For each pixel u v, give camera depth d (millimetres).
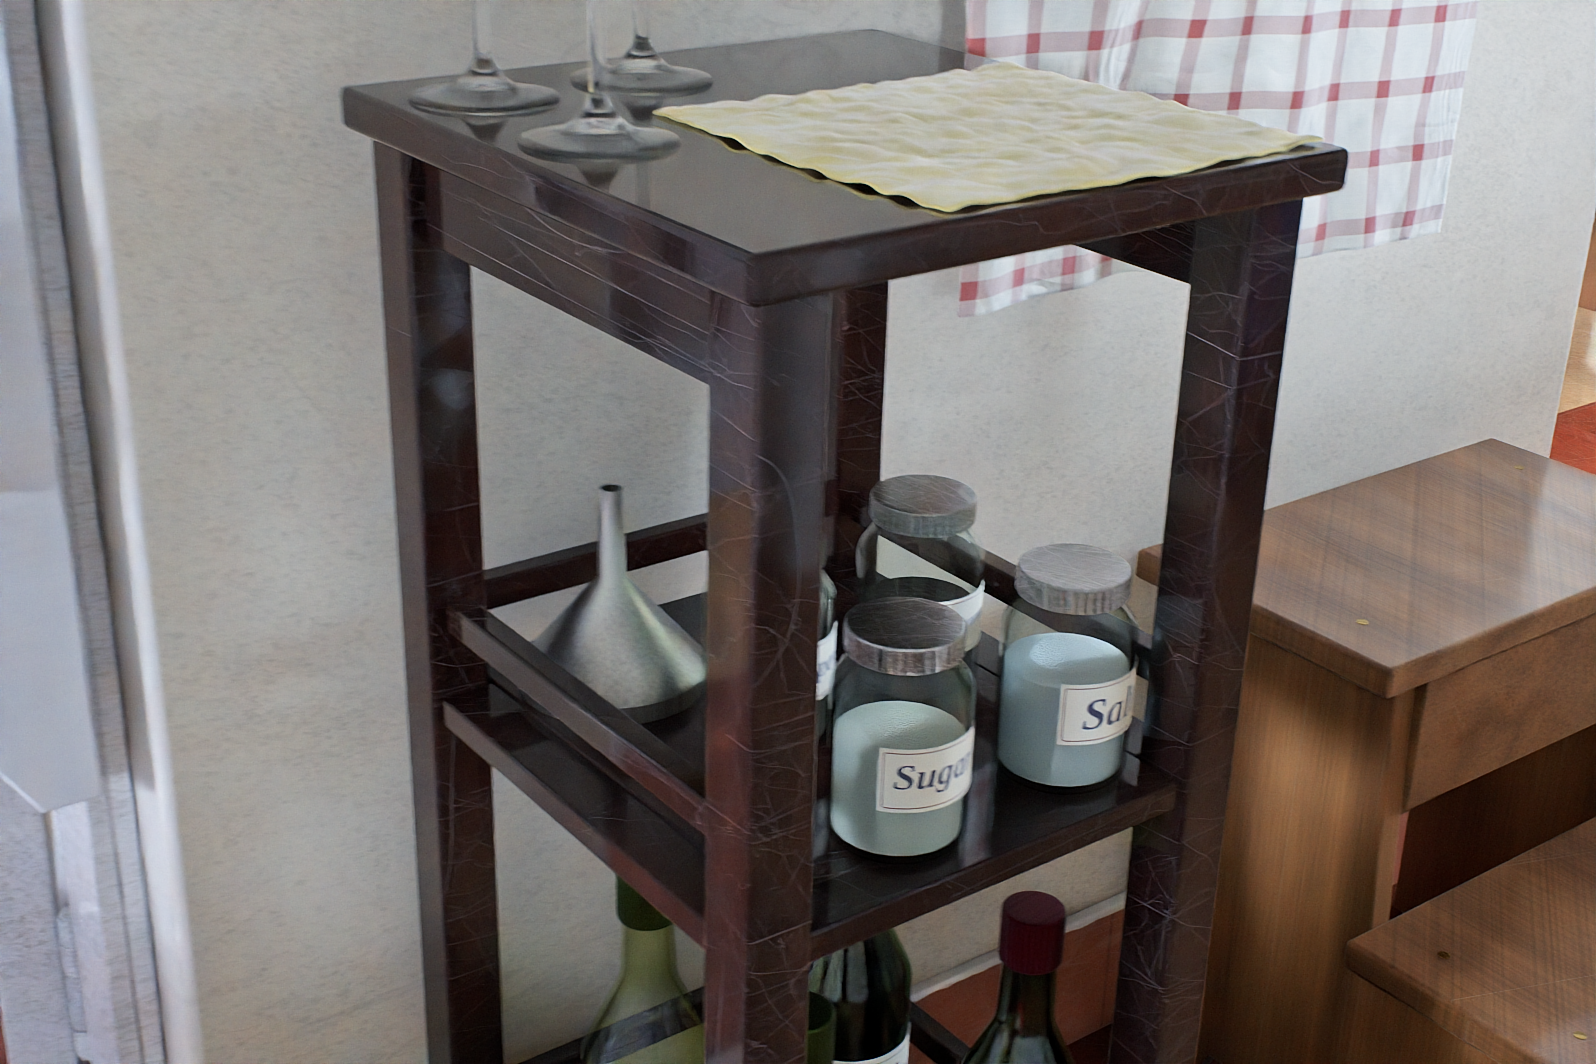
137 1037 1131
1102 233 808
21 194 900
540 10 1018
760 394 747
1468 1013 1272
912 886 905
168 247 945
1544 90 1550
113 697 1051
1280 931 1429
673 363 807
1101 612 946
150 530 988
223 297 970
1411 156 1343
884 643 884
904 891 902
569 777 985
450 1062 1150
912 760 895
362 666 1087
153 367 961
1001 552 1361
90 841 1072
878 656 884
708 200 776
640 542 1115
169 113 924
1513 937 1347
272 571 1035
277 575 1038
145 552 990
